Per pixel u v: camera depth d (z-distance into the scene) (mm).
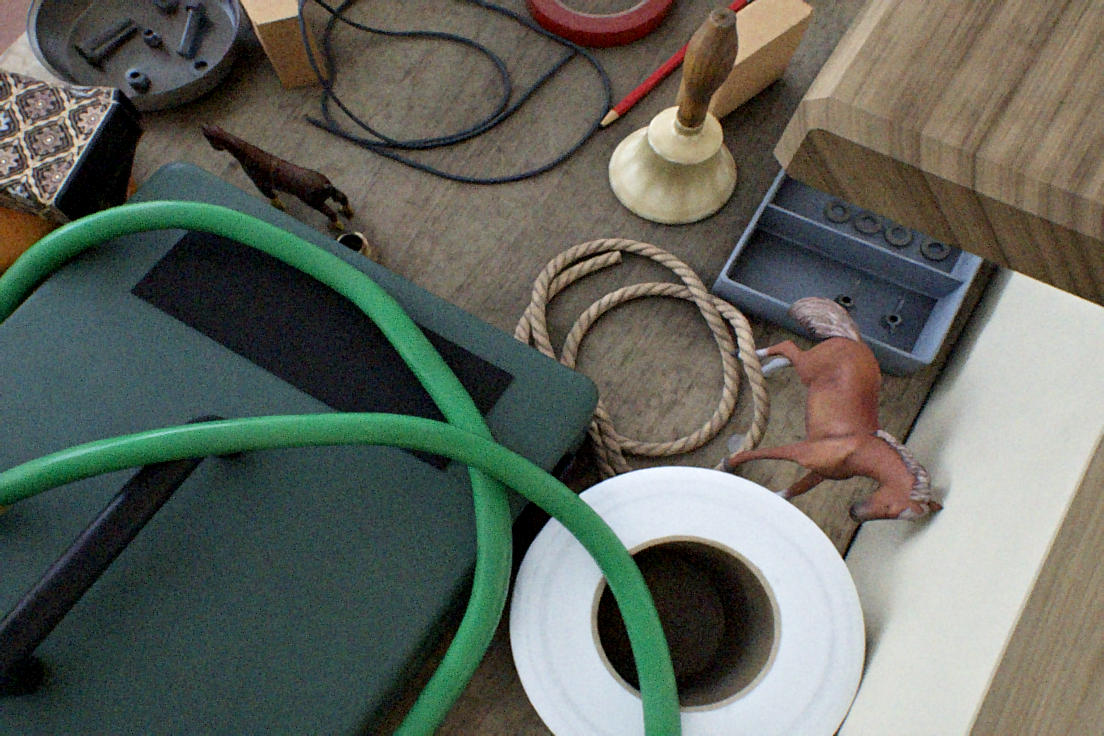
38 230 495
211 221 415
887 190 124
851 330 476
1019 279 517
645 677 373
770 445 528
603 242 561
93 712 371
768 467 523
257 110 601
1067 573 256
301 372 417
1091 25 120
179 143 592
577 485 519
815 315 495
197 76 565
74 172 435
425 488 402
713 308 534
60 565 351
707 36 441
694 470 416
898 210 127
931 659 341
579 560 401
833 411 456
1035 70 118
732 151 593
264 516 397
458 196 581
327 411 413
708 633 493
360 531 395
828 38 622
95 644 380
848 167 123
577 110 603
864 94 117
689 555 472
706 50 446
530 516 426
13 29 1669
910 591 396
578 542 404
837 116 117
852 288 546
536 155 591
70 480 360
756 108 604
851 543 516
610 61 616
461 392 400
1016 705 243
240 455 406
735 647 452
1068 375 377
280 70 584
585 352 546
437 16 627
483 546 381
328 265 415
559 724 380
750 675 397
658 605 498
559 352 546
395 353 421
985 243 124
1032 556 316
